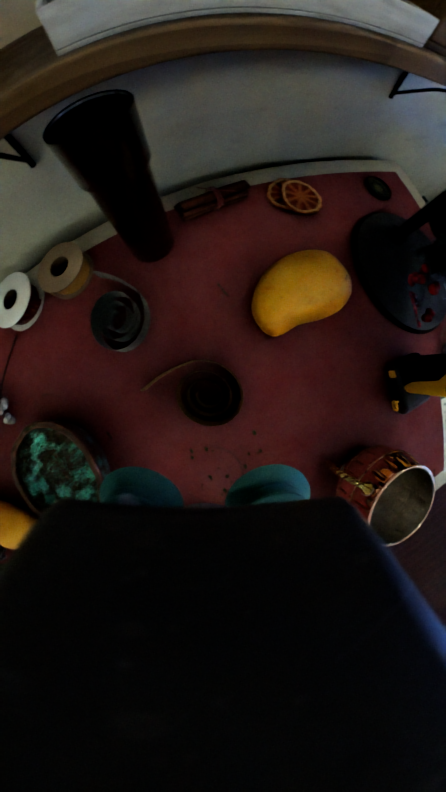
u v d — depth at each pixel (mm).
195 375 281
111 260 274
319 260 215
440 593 1113
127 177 126
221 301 277
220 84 126
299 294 221
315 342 279
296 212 260
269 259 274
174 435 285
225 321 278
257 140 226
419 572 1090
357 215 269
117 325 278
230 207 270
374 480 201
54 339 279
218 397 282
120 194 142
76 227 274
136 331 273
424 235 259
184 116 162
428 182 364
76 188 206
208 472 287
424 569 1089
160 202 189
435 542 1076
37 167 146
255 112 174
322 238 272
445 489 1054
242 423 284
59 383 282
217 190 238
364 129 206
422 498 206
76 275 243
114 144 93
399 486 254
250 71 113
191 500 289
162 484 90
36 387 282
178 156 224
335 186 266
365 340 279
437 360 194
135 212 171
